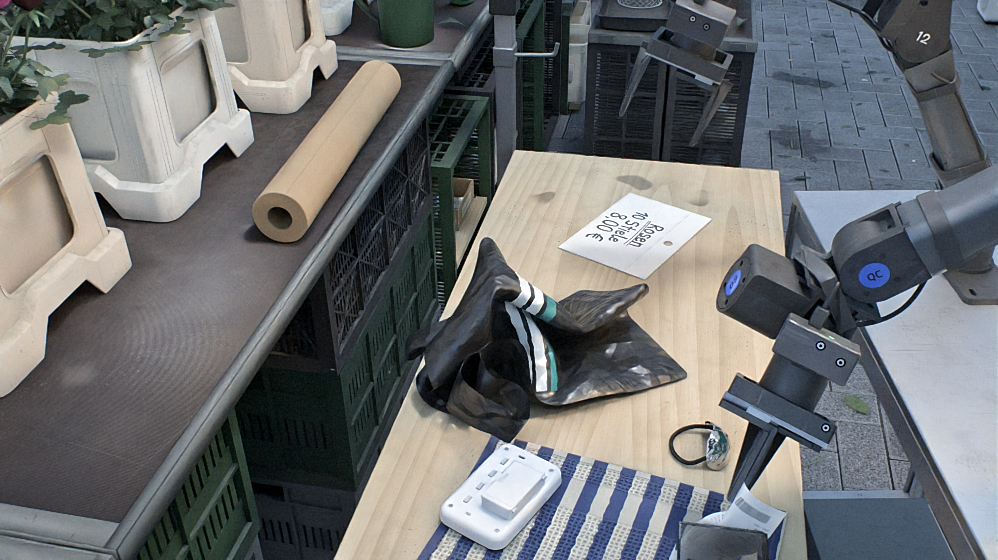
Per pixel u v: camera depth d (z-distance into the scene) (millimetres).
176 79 1413
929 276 824
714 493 1003
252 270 1274
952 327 1213
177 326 1170
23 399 1059
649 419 1104
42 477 958
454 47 1973
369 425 1789
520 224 1480
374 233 1683
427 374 1125
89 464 972
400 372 1943
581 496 1002
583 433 1086
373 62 1684
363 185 1468
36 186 1129
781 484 1016
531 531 964
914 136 3566
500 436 1066
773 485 1014
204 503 1140
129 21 1264
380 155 1553
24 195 1110
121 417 1032
